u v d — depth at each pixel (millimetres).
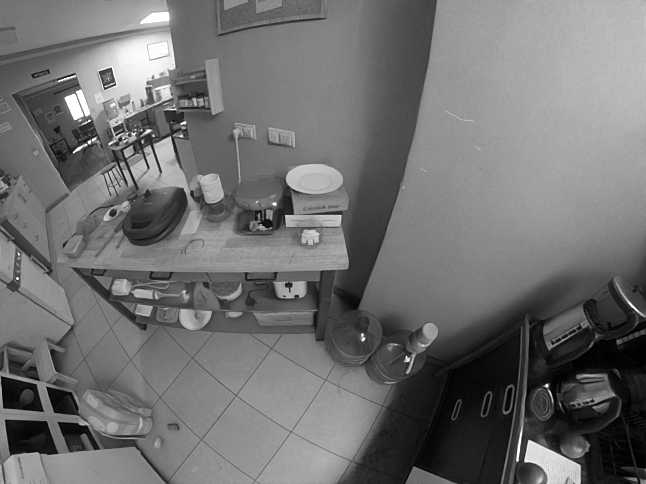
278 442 942
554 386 372
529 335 521
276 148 1088
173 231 822
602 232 324
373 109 729
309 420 1053
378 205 1005
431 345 1163
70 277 1524
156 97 3660
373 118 753
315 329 1322
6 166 1456
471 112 421
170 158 3284
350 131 838
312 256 762
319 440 964
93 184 2900
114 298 996
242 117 1053
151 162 3249
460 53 337
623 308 225
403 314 1106
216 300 1077
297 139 991
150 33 2603
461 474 412
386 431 989
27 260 944
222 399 1096
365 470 818
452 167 548
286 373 1260
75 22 1133
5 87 1073
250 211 883
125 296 1019
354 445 938
